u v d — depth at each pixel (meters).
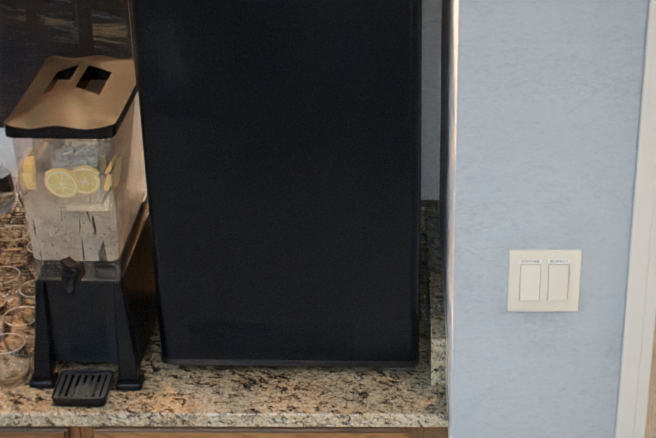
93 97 2.596
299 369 2.798
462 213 2.410
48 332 2.727
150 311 2.871
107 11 2.976
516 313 2.493
